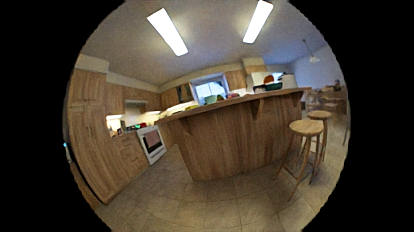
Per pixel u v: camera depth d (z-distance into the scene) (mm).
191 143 840
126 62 885
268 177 606
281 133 721
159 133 2056
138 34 487
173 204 546
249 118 744
